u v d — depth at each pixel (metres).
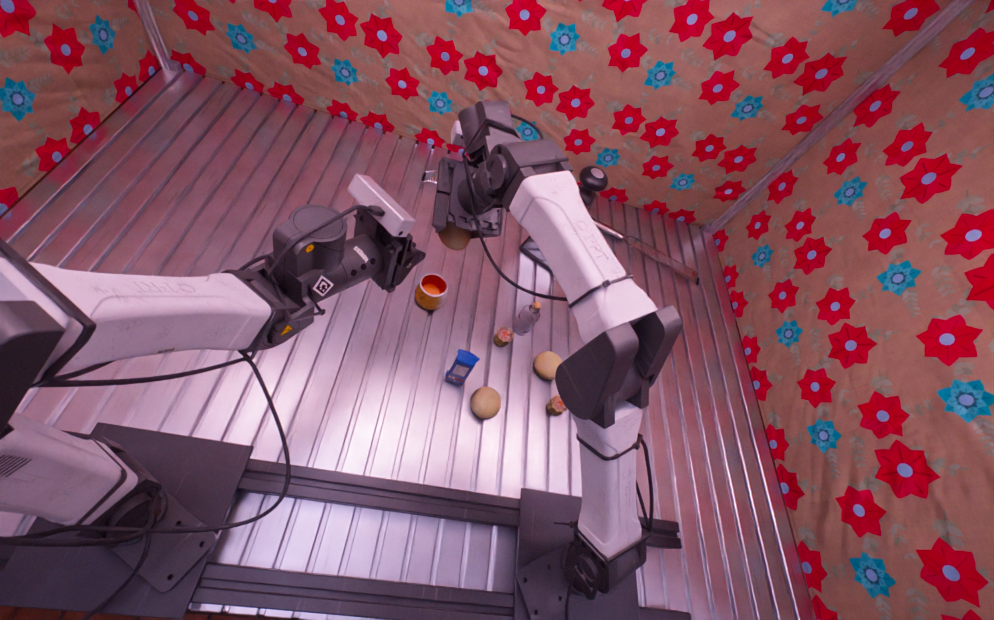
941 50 0.737
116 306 0.269
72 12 0.719
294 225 0.412
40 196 0.717
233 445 0.568
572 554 0.584
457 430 0.716
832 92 0.870
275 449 0.620
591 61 0.864
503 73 0.903
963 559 0.561
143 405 0.601
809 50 0.808
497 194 0.470
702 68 0.855
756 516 0.788
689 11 0.772
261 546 0.556
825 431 0.778
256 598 0.498
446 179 0.604
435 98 0.967
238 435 0.616
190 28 0.887
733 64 0.842
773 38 0.796
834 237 0.852
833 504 0.735
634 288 0.391
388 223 0.469
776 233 0.999
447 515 0.603
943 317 0.645
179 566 0.482
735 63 0.840
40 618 0.953
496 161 0.443
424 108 0.992
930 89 0.740
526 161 0.427
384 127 1.047
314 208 0.435
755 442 0.877
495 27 0.828
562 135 1.017
